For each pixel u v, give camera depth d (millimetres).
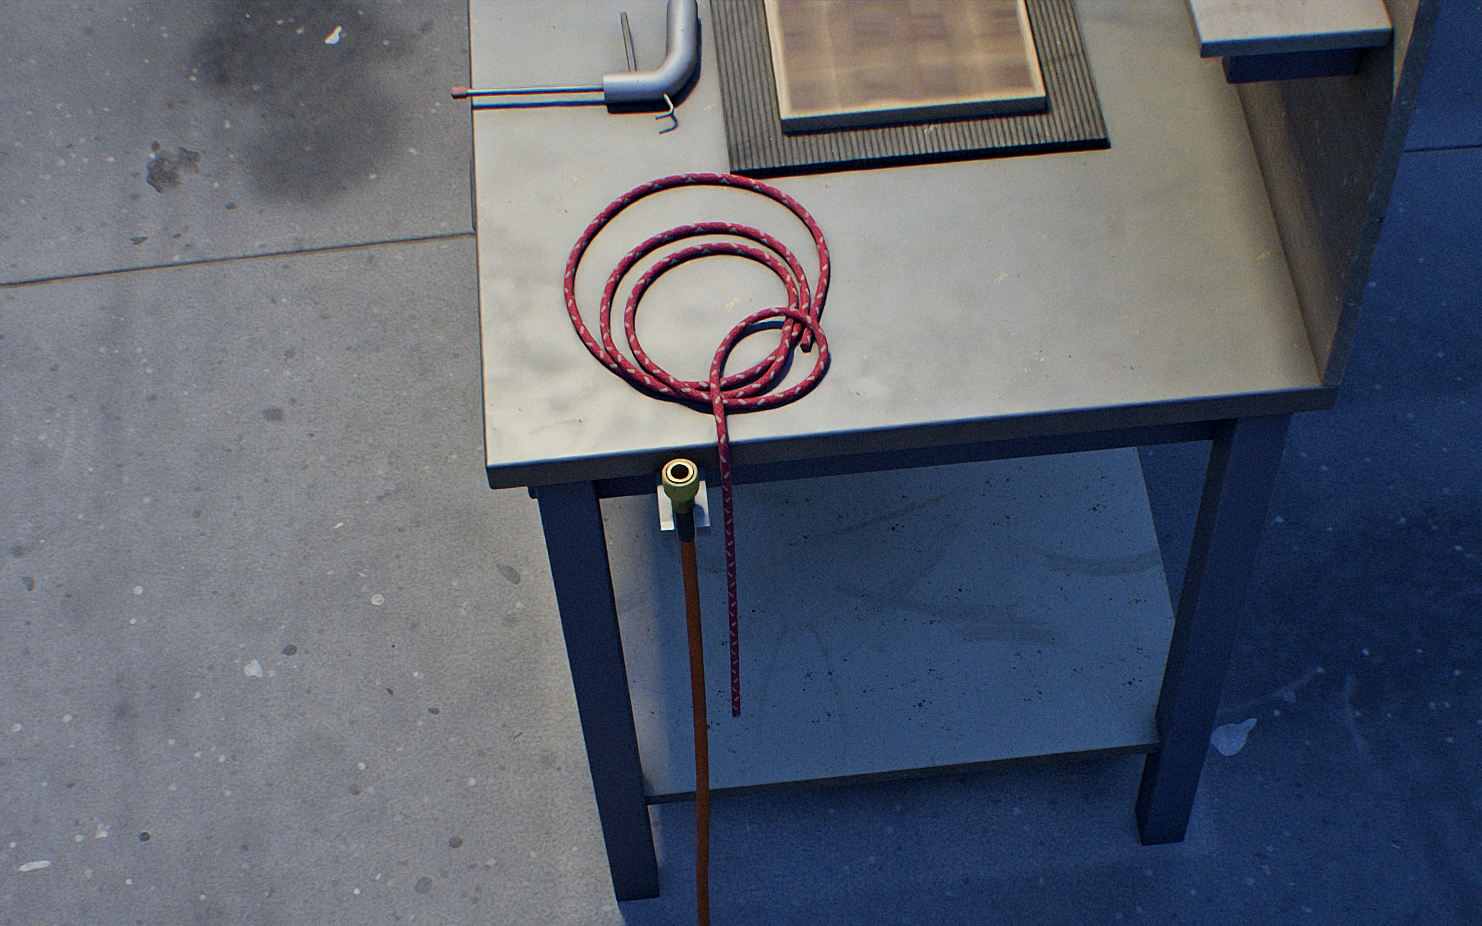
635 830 2624
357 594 2997
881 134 2160
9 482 3096
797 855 2800
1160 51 2225
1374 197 1815
